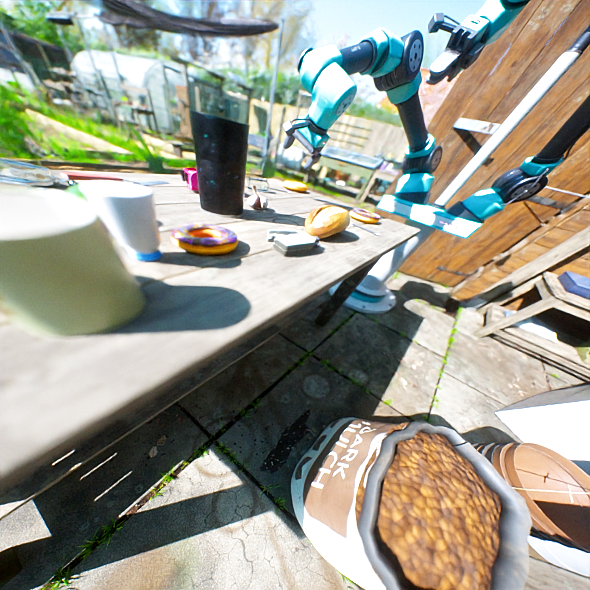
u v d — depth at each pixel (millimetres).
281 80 6961
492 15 456
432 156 898
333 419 849
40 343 173
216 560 521
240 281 298
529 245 1426
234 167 401
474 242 1692
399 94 675
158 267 285
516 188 796
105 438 499
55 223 173
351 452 502
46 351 169
